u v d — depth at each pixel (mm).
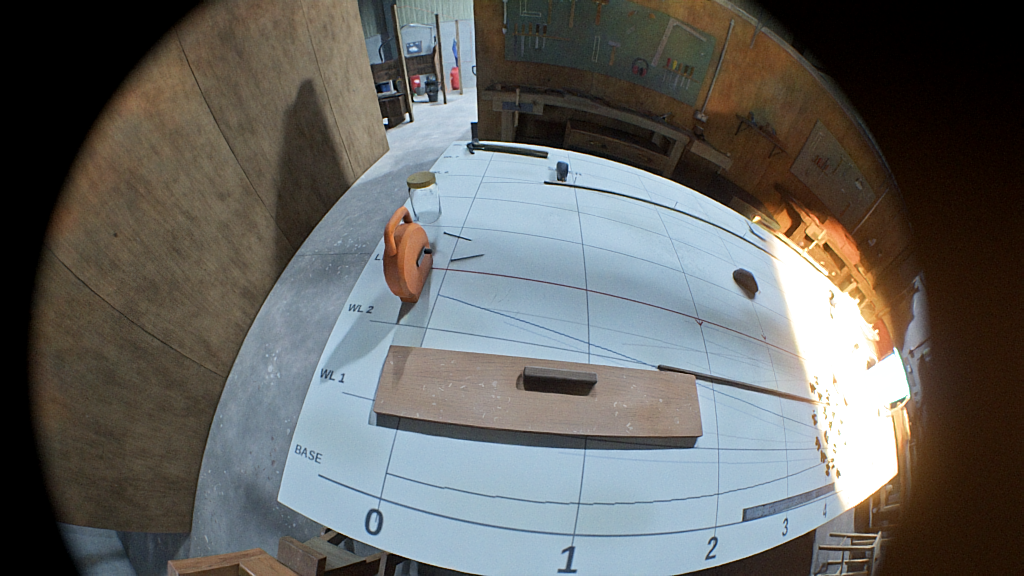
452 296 487
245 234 1215
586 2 644
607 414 367
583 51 1130
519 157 769
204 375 1094
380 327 463
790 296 510
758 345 427
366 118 1950
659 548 284
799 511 237
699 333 443
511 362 407
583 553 296
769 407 359
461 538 315
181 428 899
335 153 1785
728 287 506
